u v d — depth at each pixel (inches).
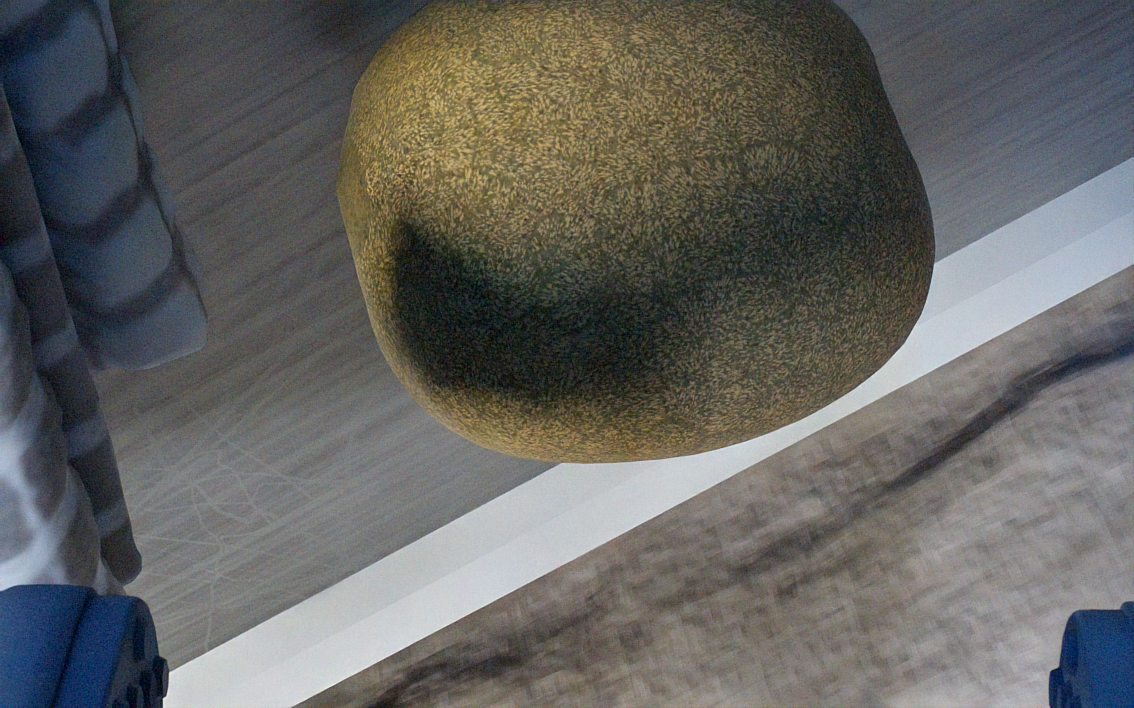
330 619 12.89
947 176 11.81
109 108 9.45
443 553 12.75
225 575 12.63
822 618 12.08
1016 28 11.29
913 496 12.21
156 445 11.94
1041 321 12.54
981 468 12.08
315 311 11.58
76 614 7.49
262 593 12.78
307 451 12.17
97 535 9.05
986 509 11.93
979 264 12.16
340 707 13.23
